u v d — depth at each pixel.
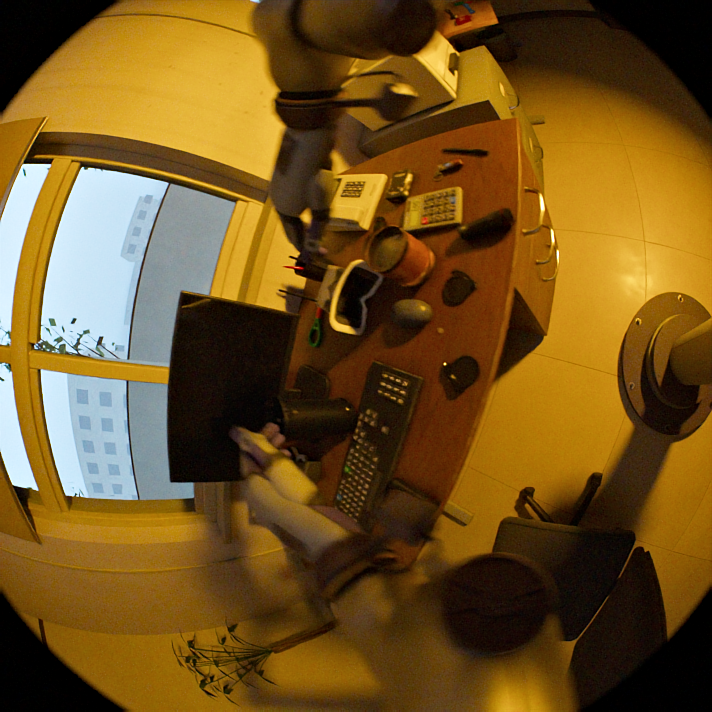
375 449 0.552
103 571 0.463
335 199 0.716
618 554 0.265
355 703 0.501
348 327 0.604
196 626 0.812
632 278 0.597
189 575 0.789
